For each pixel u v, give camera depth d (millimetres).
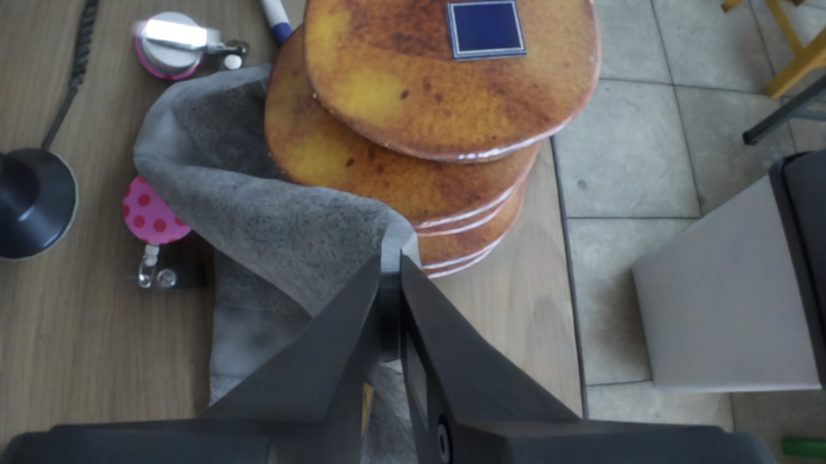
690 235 1133
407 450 237
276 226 160
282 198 165
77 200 275
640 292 1343
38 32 298
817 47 1425
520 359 287
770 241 906
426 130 168
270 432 55
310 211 151
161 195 222
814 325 807
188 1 317
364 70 174
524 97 172
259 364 259
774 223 894
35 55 294
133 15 310
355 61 176
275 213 162
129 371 258
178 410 256
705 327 1100
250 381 79
